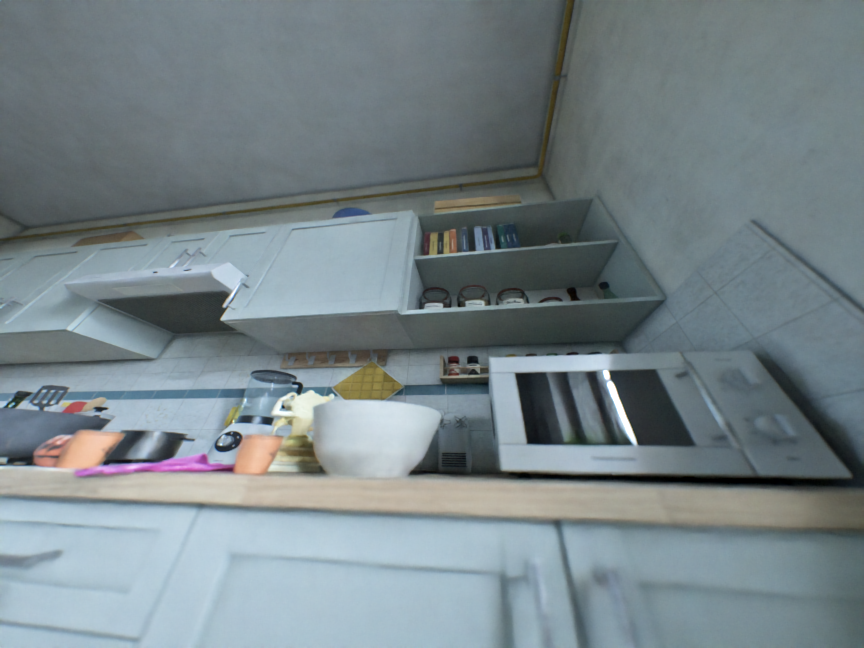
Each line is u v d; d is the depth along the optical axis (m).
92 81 1.624
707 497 0.287
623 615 0.233
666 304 0.781
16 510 0.403
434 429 0.520
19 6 1.360
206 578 0.322
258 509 0.360
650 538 0.291
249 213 2.198
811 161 0.437
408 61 1.517
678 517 0.281
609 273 1.064
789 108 0.460
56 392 1.020
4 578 0.357
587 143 1.205
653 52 0.763
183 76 1.595
